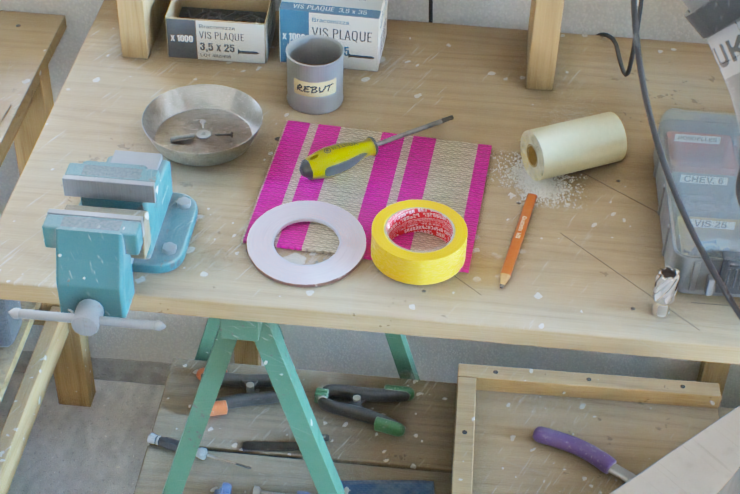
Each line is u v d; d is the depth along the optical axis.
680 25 2.061
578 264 1.648
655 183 1.768
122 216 1.487
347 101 1.882
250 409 2.282
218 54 1.940
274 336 1.695
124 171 1.546
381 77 1.928
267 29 1.928
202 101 1.835
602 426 2.257
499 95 1.904
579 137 1.738
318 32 1.908
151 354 2.612
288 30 1.912
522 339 1.574
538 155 1.734
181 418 2.263
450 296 1.600
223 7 2.000
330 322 1.585
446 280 1.620
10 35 2.089
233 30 1.913
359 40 1.908
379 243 1.602
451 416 2.284
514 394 2.304
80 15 2.148
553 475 2.177
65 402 2.612
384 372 2.584
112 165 1.553
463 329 1.573
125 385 2.660
